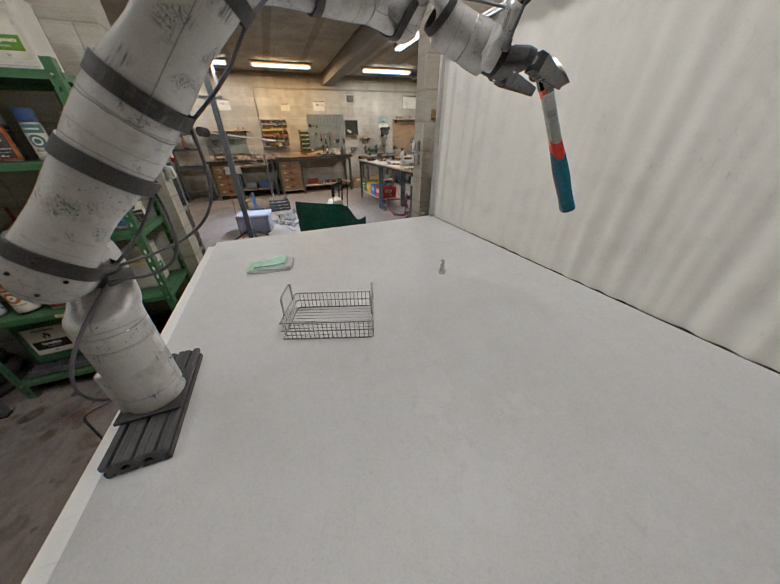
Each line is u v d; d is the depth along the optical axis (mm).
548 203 977
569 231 924
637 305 782
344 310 807
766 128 530
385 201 6046
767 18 507
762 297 573
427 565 326
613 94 737
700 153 613
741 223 578
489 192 1234
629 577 316
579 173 856
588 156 822
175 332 733
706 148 604
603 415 492
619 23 702
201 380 584
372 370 597
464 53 473
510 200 1132
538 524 358
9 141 1145
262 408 520
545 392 537
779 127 516
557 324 725
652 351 630
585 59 784
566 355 624
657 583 311
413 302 837
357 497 388
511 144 1079
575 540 344
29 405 1525
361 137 7415
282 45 4530
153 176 345
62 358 1625
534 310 785
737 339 618
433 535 350
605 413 495
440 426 479
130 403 461
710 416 487
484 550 337
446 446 449
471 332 704
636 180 725
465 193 1387
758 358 591
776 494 384
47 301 342
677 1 603
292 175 6844
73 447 1308
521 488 394
